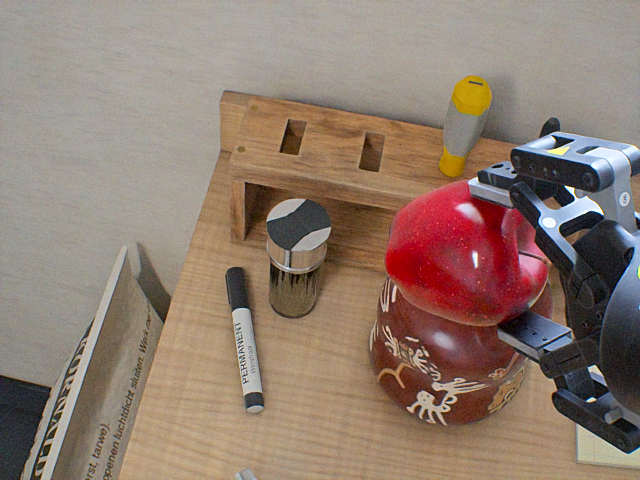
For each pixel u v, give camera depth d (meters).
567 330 0.429
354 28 0.753
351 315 0.791
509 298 0.424
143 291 1.186
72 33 0.812
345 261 0.815
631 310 0.310
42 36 0.821
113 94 0.874
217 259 0.813
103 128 0.921
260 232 0.824
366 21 0.744
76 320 1.295
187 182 0.972
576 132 0.805
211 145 0.914
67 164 0.983
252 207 0.825
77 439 0.959
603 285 0.349
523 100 0.785
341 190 0.732
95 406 0.994
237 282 0.781
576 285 0.355
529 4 0.697
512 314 0.434
